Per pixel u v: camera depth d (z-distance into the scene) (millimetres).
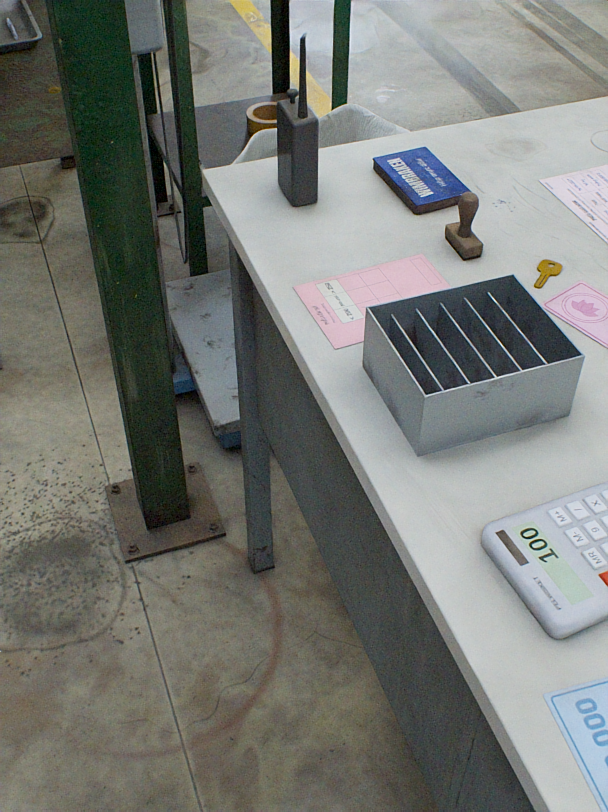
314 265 995
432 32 3219
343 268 991
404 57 3080
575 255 1008
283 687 1471
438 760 930
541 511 735
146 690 1468
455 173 1127
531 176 1122
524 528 721
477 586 706
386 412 838
